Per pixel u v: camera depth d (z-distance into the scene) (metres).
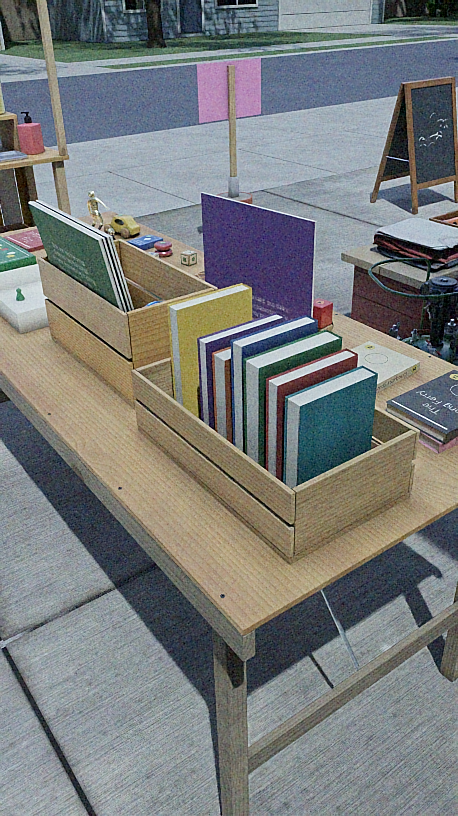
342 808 1.371
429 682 1.612
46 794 1.412
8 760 1.478
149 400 1.135
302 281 1.292
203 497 1.055
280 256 1.311
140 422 1.198
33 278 1.857
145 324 1.220
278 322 1.080
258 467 0.913
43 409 1.295
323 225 4.735
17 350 1.515
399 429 1.003
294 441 0.914
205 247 1.470
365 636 1.732
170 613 1.815
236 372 0.981
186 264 1.949
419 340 2.307
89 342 1.364
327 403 0.903
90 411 1.283
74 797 1.405
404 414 1.180
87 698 1.602
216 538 0.975
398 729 1.513
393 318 2.908
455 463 1.111
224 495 1.018
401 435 0.968
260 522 0.953
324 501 0.911
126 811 1.378
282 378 0.917
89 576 1.939
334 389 0.912
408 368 1.352
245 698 1.097
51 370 1.429
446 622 1.470
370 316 3.019
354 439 0.971
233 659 1.031
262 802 1.386
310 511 0.902
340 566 0.921
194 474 1.082
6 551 2.036
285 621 1.780
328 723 1.530
